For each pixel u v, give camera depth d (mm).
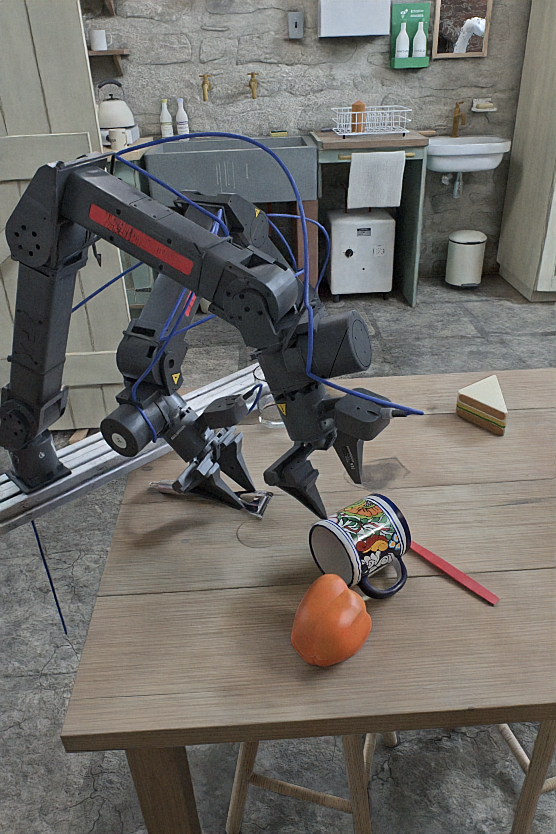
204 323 3526
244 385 1133
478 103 3557
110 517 2080
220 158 3157
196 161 3158
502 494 903
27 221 652
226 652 683
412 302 3607
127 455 823
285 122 3600
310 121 3606
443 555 800
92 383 2423
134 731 607
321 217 3890
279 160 639
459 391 1079
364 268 3620
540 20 3264
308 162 3188
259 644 690
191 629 711
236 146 3533
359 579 725
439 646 679
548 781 1125
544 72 3256
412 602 734
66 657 1599
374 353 3110
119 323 2329
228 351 3191
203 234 644
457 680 642
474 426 1065
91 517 2084
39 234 654
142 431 803
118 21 3320
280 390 662
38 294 716
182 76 3462
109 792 1302
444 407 1123
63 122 1982
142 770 707
